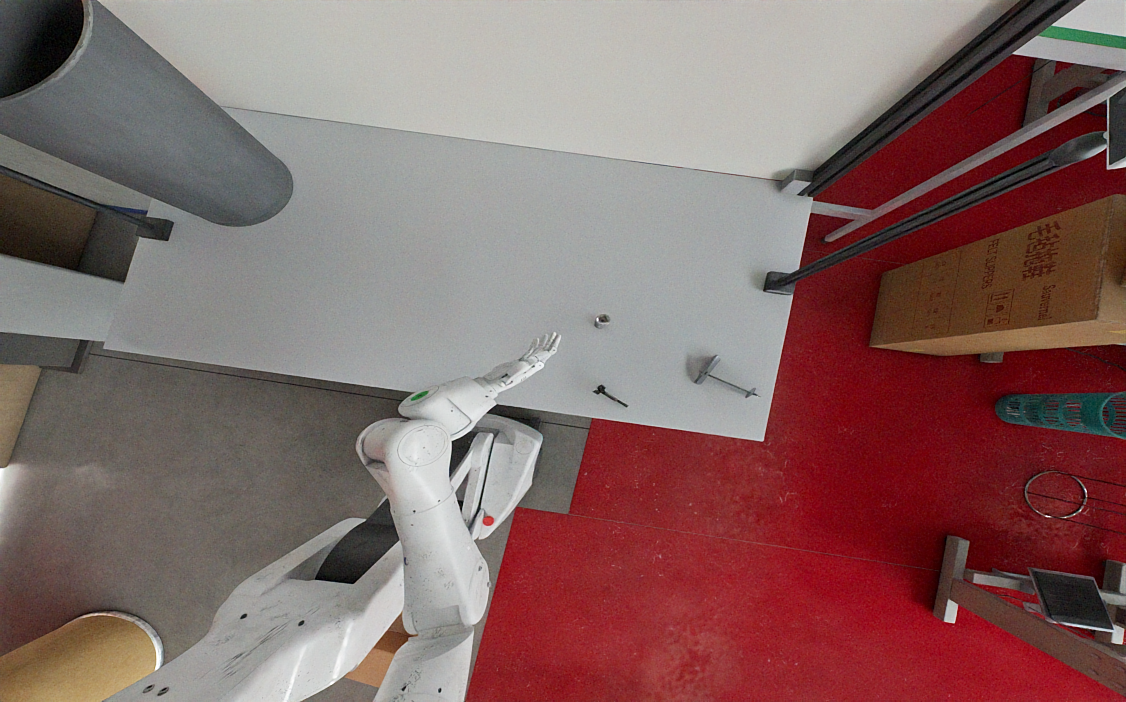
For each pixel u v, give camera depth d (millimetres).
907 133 1367
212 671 260
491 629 1251
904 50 356
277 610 336
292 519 1278
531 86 463
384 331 565
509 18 379
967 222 1345
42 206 1214
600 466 1288
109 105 350
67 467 1290
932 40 343
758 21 348
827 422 1297
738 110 455
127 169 412
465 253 573
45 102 323
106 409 1304
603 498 1280
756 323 565
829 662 1243
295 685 299
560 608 1256
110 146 379
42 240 1233
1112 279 763
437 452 334
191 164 437
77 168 1014
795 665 1243
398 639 1151
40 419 1302
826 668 1242
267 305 568
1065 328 840
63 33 395
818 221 1345
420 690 252
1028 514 1275
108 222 1349
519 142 576
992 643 1247
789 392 1304
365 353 563
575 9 360
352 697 1239
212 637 293
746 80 412
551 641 1249
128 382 1310
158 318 567
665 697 1236
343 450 1293
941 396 1303
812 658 1244
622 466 1288
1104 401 1036
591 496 1281
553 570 1264
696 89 433
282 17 414
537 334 565
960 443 1292
